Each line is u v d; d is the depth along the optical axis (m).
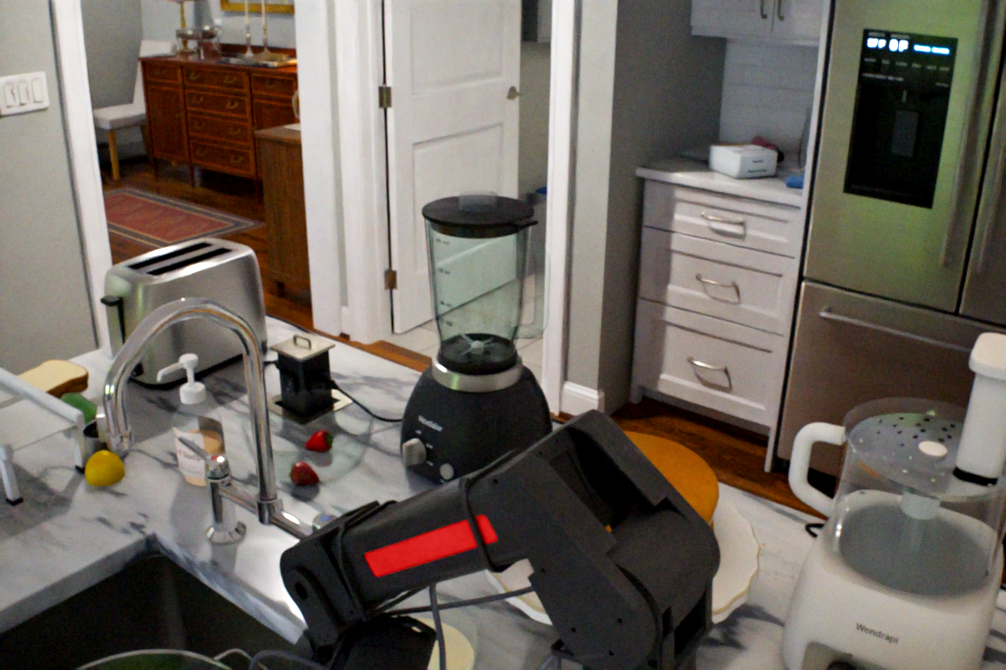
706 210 3.023
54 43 2.745
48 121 2.799
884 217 2.490
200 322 1.540
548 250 3.220
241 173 6.125
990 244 2.281
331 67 3.636
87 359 1.639
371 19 3.513
